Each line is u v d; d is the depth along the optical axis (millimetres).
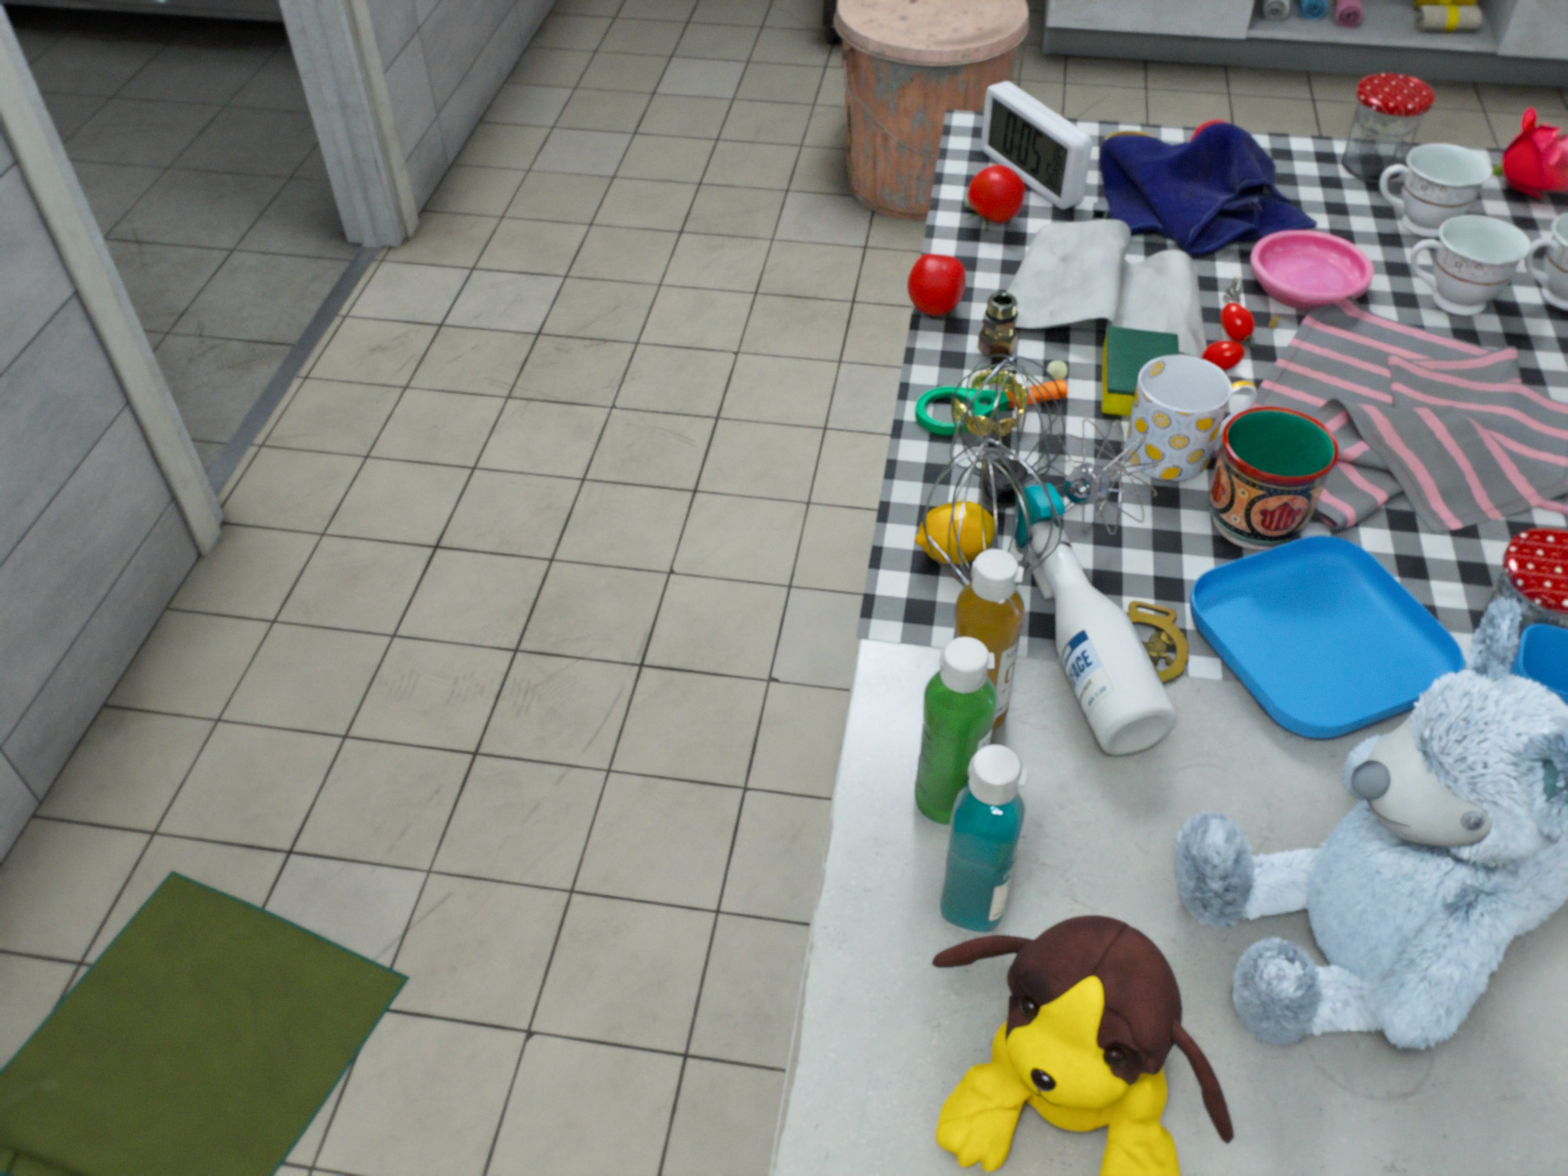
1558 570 1022
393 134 2837
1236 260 1482
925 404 1303
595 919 1832
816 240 2960
